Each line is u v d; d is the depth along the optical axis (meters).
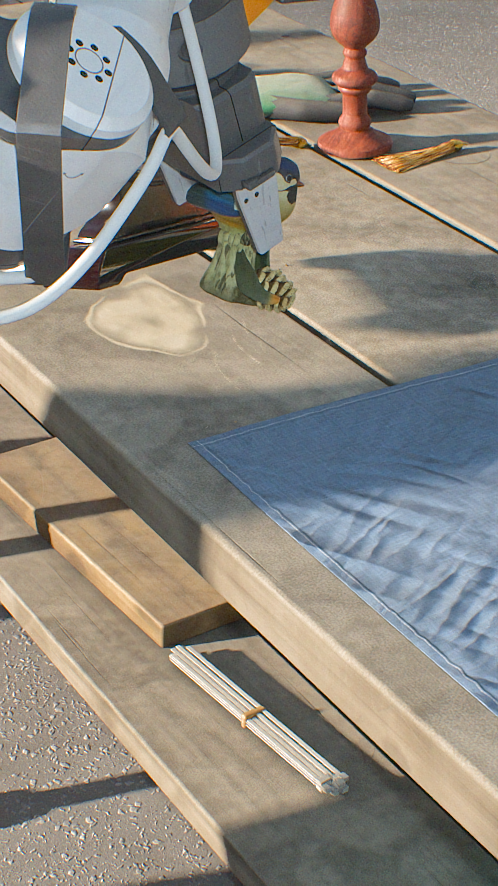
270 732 1.780
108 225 0.928
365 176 1.781
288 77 1.946
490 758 0.997
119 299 1.512
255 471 1.265
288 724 1.810
